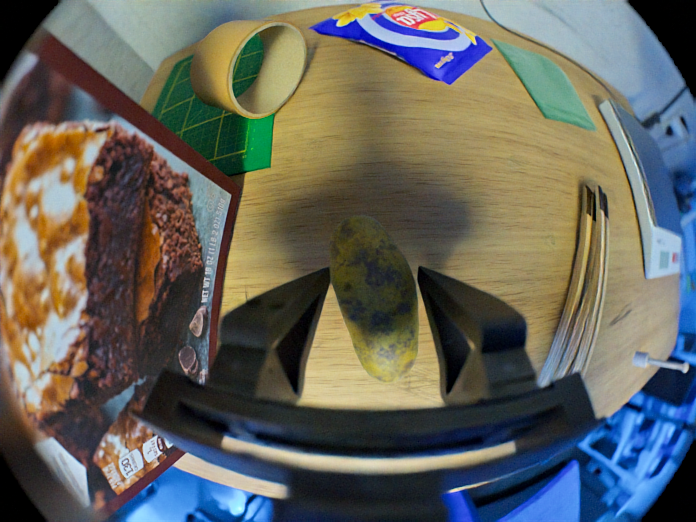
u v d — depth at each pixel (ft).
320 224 0.553
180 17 0.510
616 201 0.482
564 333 0.443
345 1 0.656
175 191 0.333
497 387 0.184
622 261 0.464
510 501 2.207
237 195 0.545
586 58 0.486
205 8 0.523
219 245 0.508
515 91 0.548
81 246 0.167
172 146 0.294
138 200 0.256
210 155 0.585
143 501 2.420
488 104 0.550
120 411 0.214
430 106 0.561
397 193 0.546
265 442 0.233
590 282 0.424
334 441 0.191
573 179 0.508
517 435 0.194
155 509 3.149
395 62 0.584
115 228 0.222
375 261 0.421
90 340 0.182
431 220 0.535
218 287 0.527
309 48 0.615
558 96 0.516
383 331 0.406
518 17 0.502
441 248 0.528
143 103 0.677
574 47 0.472
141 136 0.223
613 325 0.452
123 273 0.247
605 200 0.424
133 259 0.265
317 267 0.546
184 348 0.406
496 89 0.553
